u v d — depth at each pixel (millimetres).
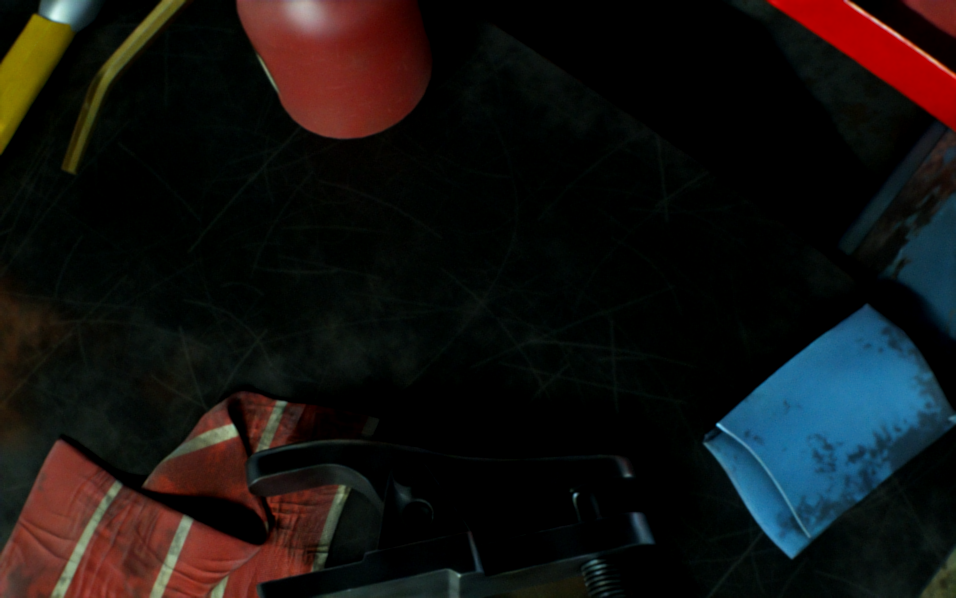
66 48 509
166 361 487
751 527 434
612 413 450
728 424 425
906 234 449
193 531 456
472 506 419
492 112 478
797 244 446
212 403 480
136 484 481
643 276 456
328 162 488
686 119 629
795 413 419
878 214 453
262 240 487
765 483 421
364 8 398
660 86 635
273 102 497
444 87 484
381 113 470
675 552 437
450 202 475
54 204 509
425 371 466
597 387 452
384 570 396
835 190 532
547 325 460
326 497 464
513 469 424
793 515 417
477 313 466
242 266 487
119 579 464
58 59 507
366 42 411
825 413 416
